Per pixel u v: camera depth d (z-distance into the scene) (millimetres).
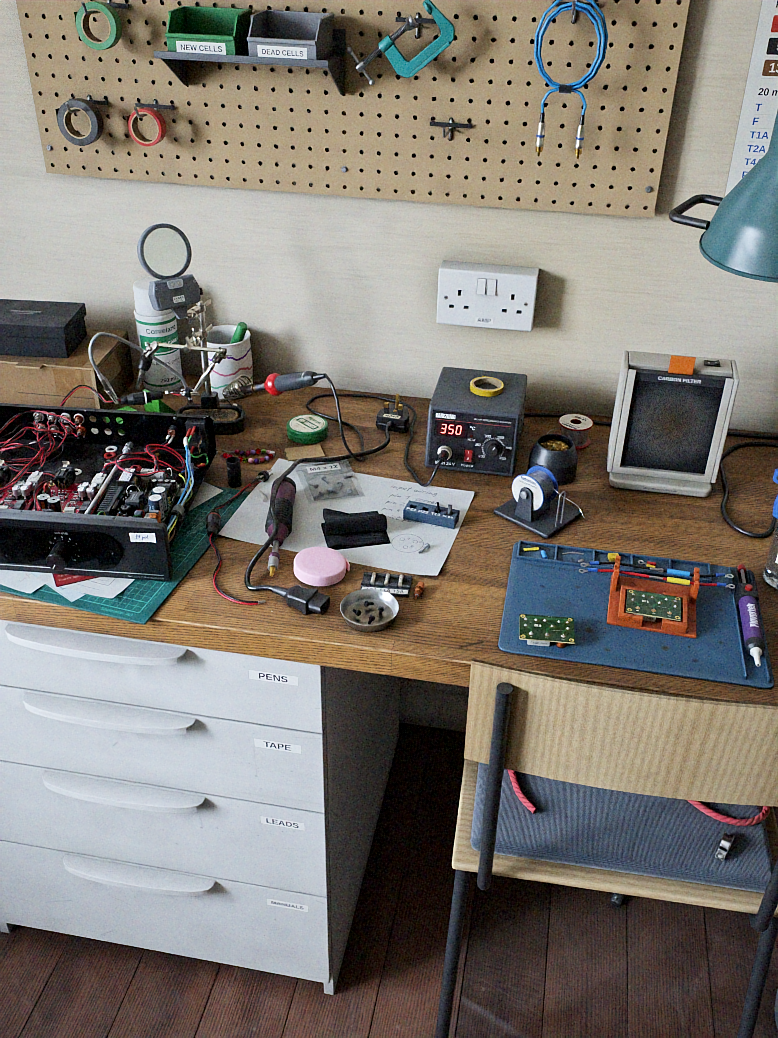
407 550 1289
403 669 1137
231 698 1226
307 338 1640
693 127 1359
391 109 1399
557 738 1065
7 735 1346
